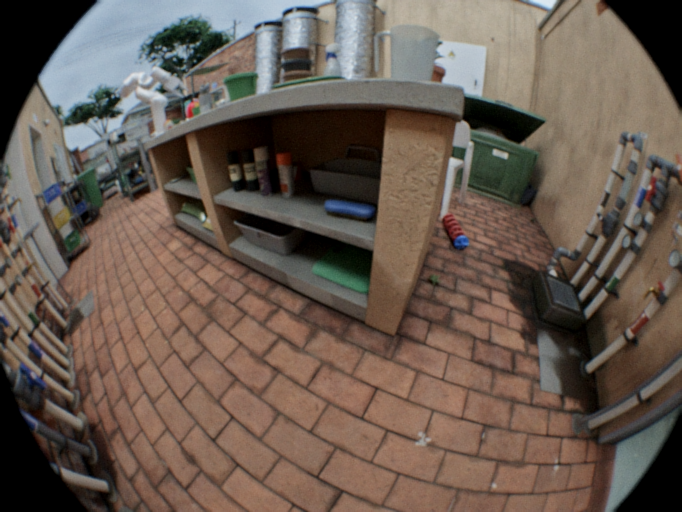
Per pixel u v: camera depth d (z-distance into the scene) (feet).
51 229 2.138
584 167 2.848
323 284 2.786
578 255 2.805
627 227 1.314
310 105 1.245
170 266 3.430
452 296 3.066
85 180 5.936
